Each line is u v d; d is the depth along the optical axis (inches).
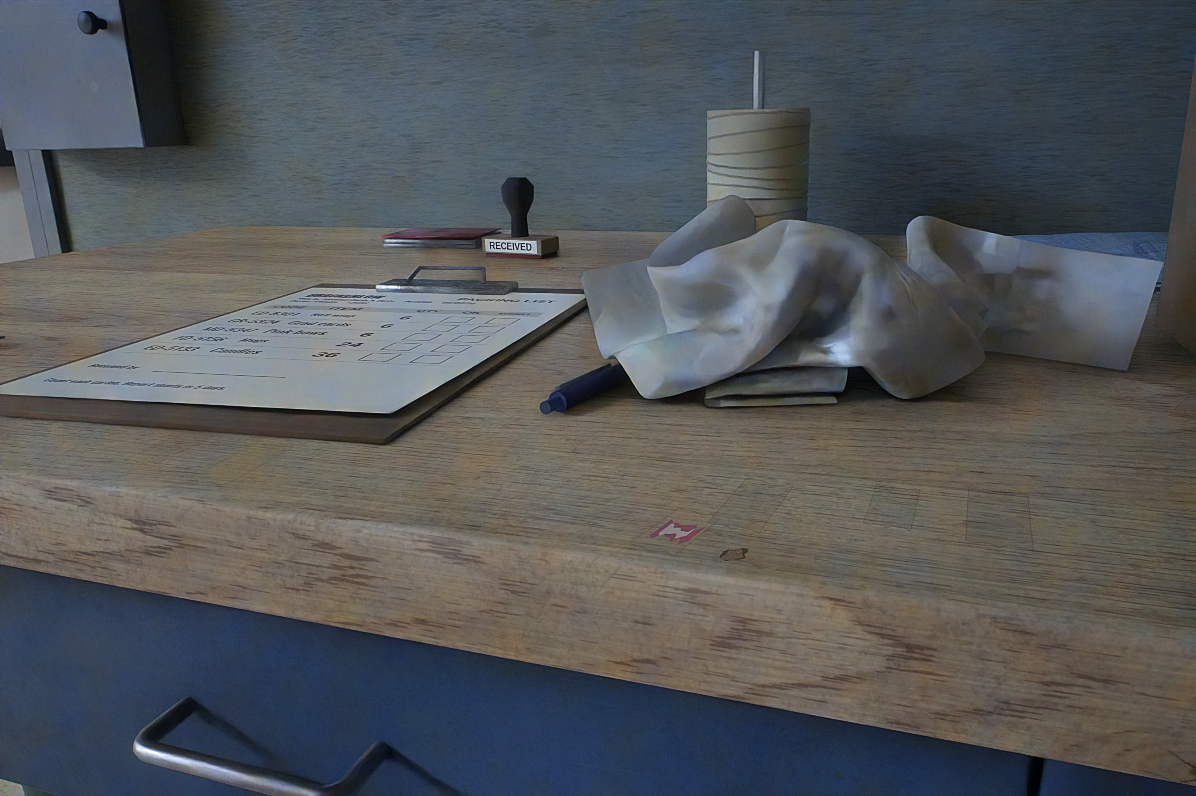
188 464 13.41
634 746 12.66
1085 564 9.74
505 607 10.85
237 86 44.30
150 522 12.50
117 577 13.05
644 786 12.80
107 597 15.54
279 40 42.82
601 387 16.07
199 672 15.29
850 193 36.16
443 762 13.98
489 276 28.94
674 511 11.34
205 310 24.81
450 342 19.70
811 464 12.72
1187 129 18.71
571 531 10.87
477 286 25.17
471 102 40.46
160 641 15.40
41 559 13.51
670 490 11.98
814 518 11.03
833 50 34.90
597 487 12.14
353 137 42.95
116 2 41.95
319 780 15.04
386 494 12.11
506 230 41.00
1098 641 8.60
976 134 34.06
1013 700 9.05
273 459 13.51
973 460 12.70
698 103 37.16
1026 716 9.05
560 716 12.95
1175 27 31.09
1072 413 14.51
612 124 38.60
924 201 35.33
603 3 37.31
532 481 12.41
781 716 11.73
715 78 36.66
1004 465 12.49
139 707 16.09
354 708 14.30
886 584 9.44
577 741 12.98
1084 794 10.65
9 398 16.61
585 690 12.67
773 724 11.80
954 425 14.12
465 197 41.87
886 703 9.52
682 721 12.27
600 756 12.91
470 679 13.32
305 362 18.34
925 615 9.11
